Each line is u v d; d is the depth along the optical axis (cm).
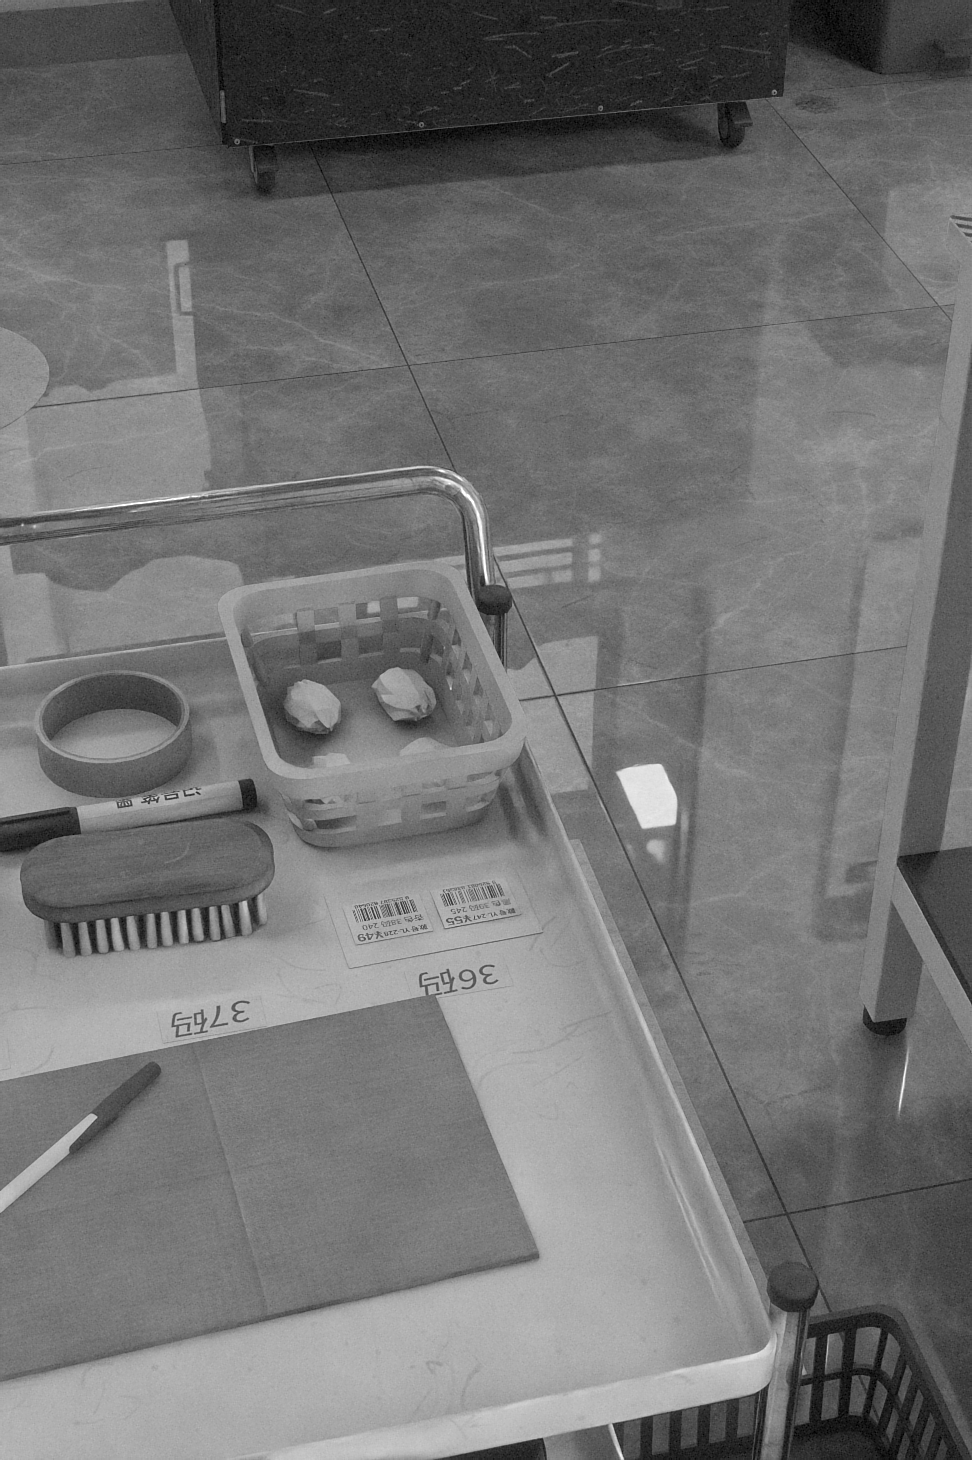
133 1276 103.1
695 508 310.2
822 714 275.4
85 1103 111.1
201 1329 100.9
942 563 200.5
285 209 379.0
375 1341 101.0
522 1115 111.3
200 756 132.4
